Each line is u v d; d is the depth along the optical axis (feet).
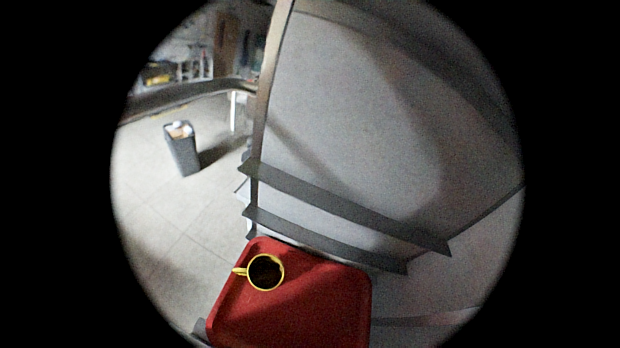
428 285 0.921
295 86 0.495
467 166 0.488
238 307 0.804
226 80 0.478
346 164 0.656
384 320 0.925
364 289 1.212
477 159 0.454
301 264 1.249
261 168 0.728
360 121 0.523
